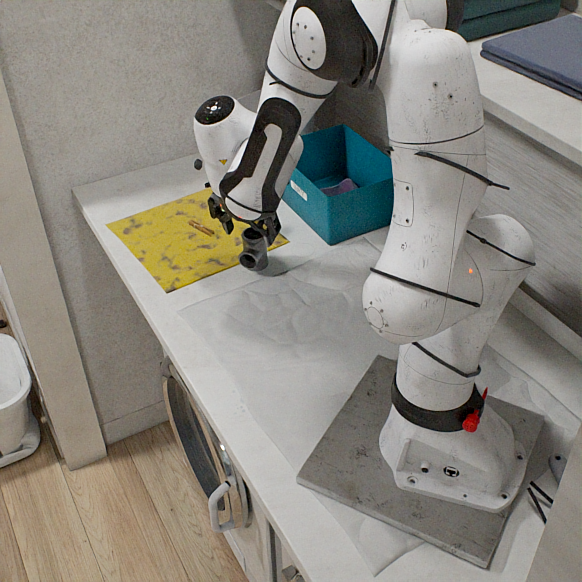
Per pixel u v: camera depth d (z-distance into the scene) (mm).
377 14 816
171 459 2320
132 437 2390
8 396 2431
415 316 870
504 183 1553
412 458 1095
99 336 2116
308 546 1054
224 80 1856
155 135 1847
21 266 1812
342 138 1777
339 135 1769
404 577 1016
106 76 1702
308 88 1010
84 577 2022
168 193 1782
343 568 1028
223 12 1754
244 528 1807
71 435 2209
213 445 1608
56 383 2070
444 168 834
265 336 1389
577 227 1410
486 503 1074
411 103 814
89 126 1749
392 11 817
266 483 1138
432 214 859
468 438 1057
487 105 1018
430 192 850
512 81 1050
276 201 1178
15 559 2067
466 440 1056
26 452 2306
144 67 1734
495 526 1054
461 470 1072
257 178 1126
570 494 96
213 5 1732
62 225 1860
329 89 1030
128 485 2249
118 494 2224
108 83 1713
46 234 1799
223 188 1174
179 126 1866
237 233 1646
